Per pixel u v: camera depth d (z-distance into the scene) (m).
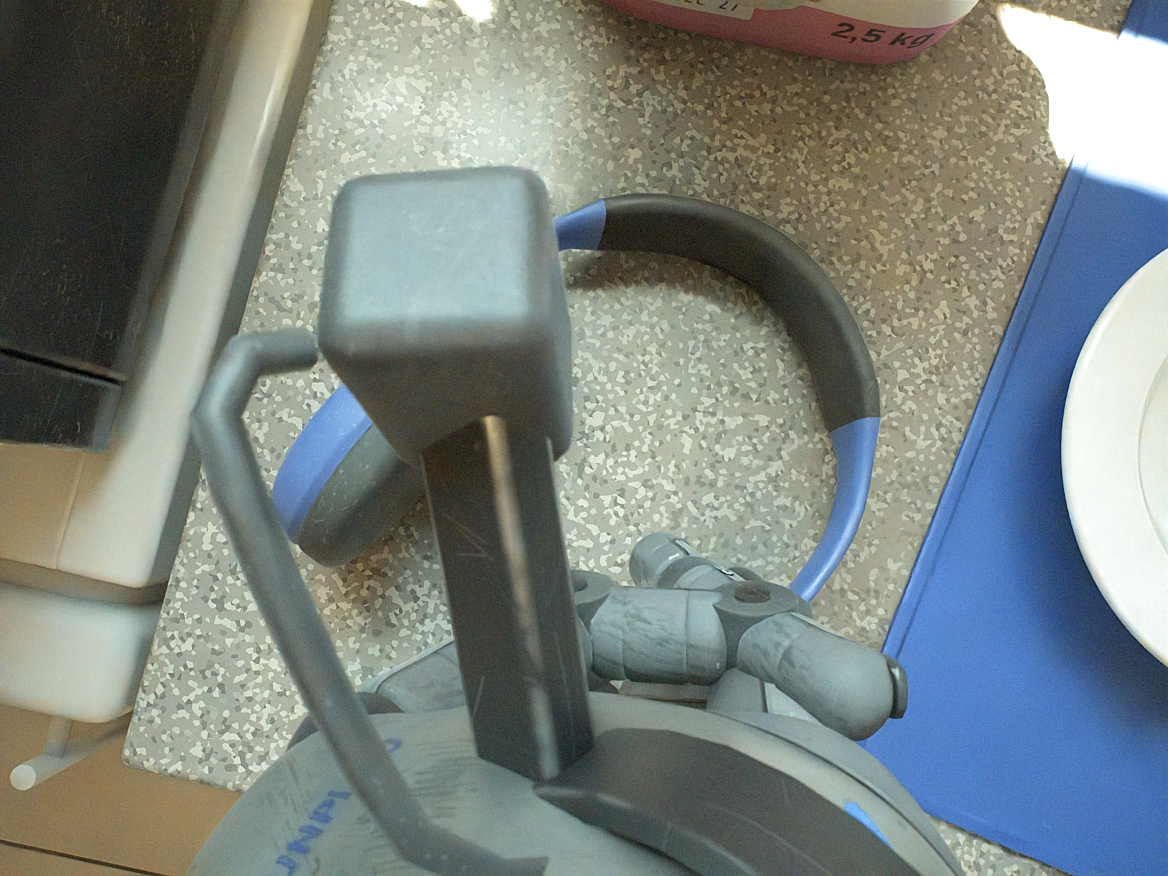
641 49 0.303
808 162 0.304
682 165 0.301
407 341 0.056
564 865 0.064
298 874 0.073
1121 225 0.309
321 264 0.289
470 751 0.080
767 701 0.120
